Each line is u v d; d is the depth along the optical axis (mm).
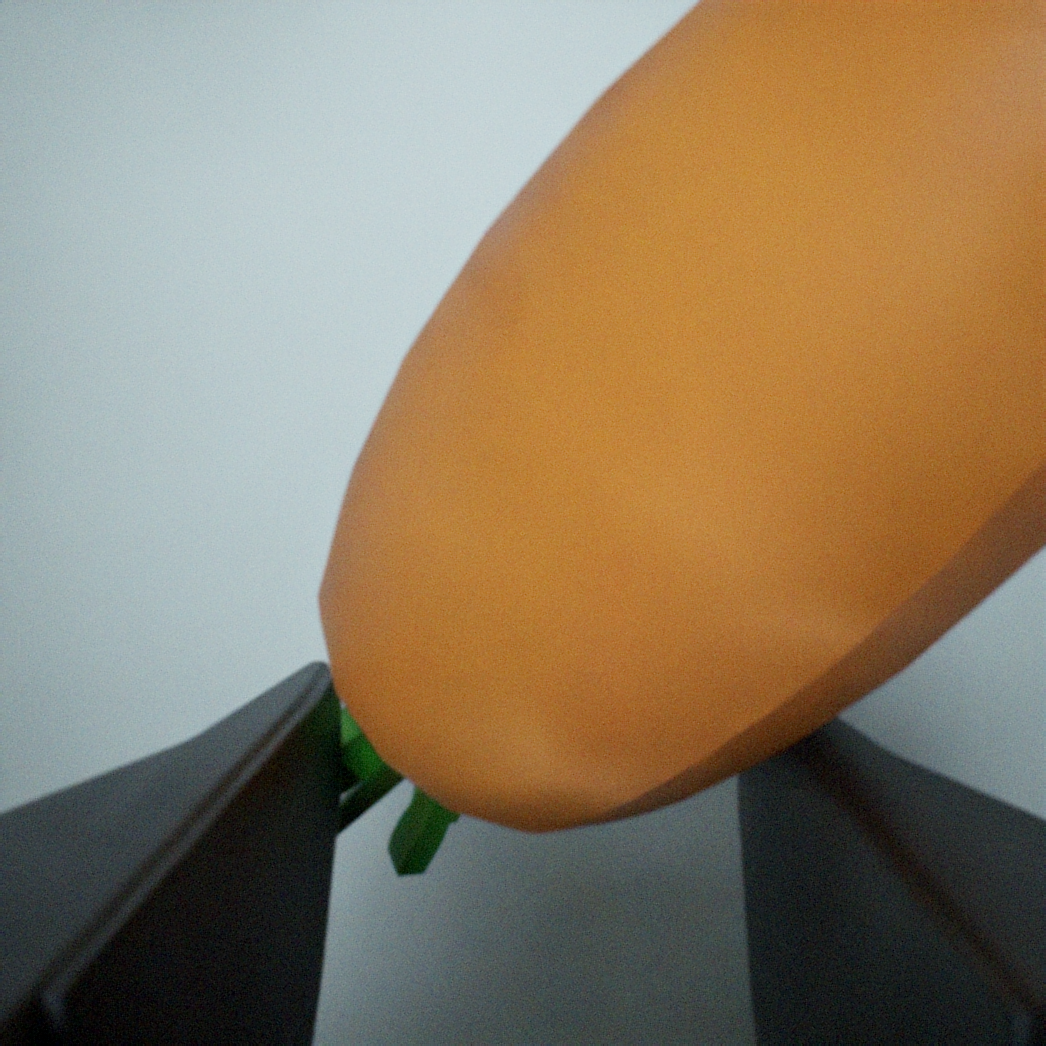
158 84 324
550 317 89
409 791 261
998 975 69
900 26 72
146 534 285
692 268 81
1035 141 70
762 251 78
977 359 76
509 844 256
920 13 71
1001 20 69
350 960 252
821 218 76
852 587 87
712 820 253
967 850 85
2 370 303
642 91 87
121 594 281
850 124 74
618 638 93
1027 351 75
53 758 271
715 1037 240
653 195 83
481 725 105
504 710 102
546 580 93
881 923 85
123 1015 73
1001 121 70
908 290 75
